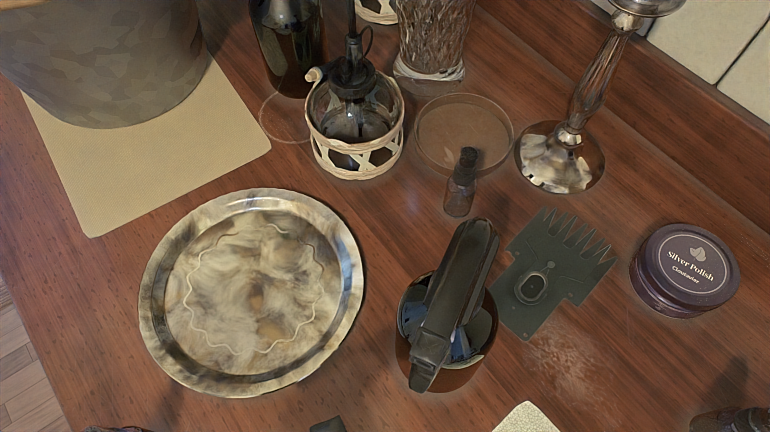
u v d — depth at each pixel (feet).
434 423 1.401
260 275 1.593
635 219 1.706
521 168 1.778
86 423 1.400
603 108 1.932
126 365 1.472
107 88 1.664
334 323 1.513
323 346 1.465
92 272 1.606
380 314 1.546
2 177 1.770
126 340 1.506
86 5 1.394
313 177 1.778
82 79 1.602
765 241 1.671
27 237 1.663
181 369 1.431
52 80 1.593
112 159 1.802
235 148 1.829
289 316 1.531
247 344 1.491
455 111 1.915
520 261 1.626
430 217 1.706
